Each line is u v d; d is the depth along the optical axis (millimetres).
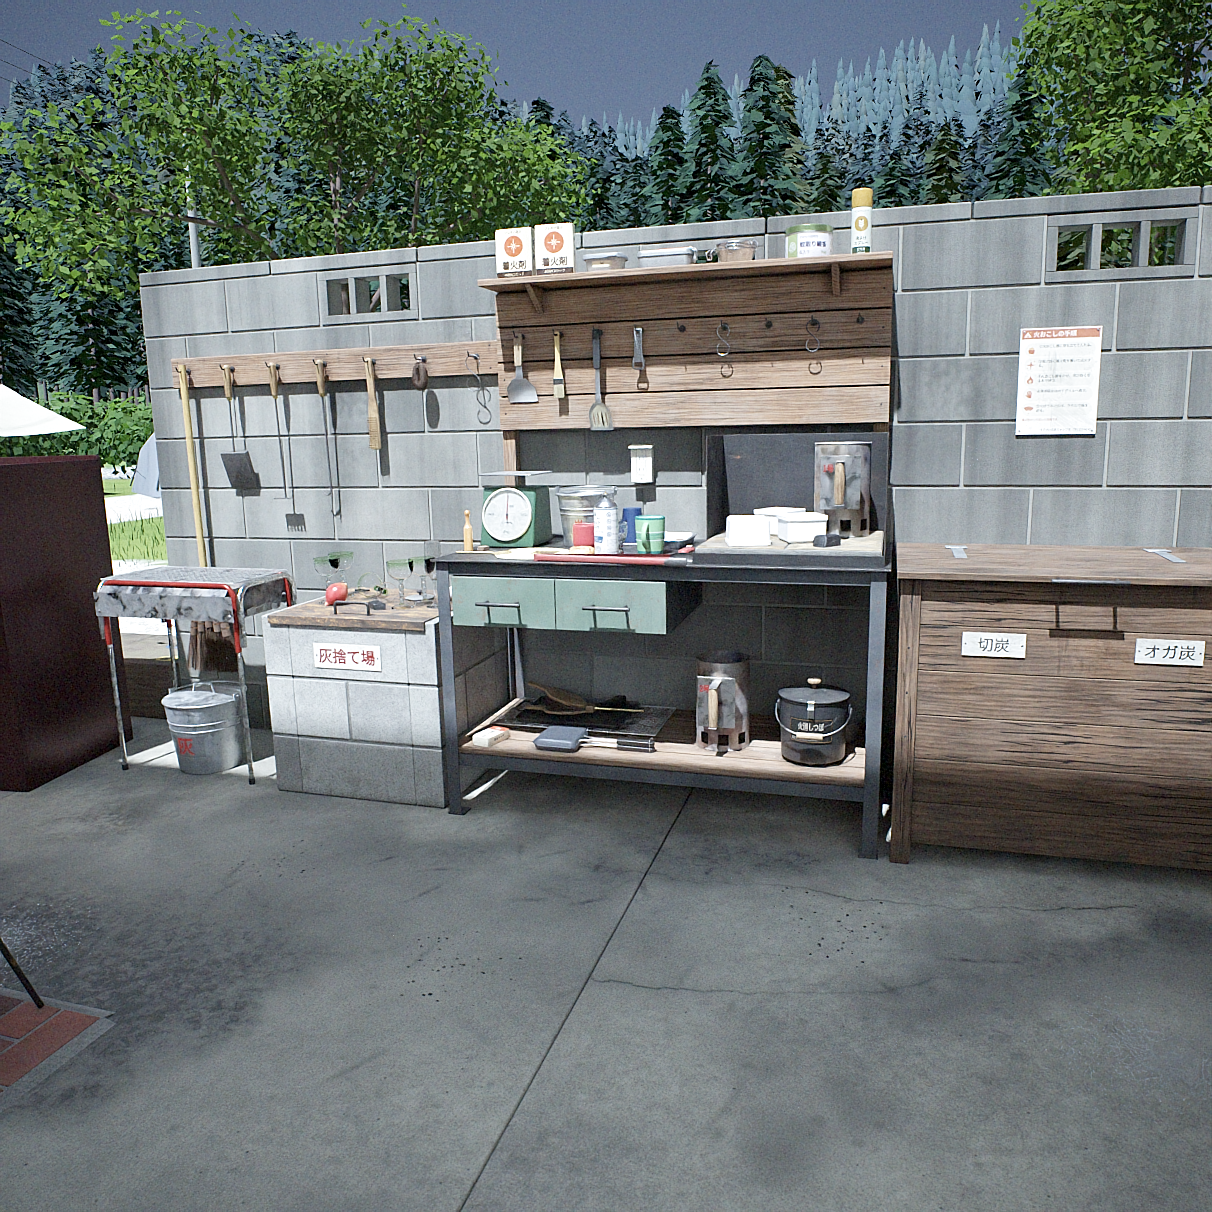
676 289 2905
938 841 2476
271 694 3055
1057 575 2242
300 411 3456
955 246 2724
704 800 2970
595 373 2990
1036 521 2798
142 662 3934
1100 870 2438
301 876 2512
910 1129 1556
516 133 15726
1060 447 2742
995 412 2776
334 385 3395
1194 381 2609
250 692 3758
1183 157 12698
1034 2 16653
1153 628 2230
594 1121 1595
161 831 2813
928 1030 1814
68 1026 1855
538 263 2957
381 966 2079
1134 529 2724
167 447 3658
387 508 3425
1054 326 2687
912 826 2489
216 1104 1649
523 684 3367
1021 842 2413
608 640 3269
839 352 2800
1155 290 2596
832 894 2356
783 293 2815
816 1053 1757
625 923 2242
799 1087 1666
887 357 2764
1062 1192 1414
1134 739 2288
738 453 2938
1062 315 2676
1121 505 2723
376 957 2115
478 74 14932
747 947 2125
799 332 2823
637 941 2161
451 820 2859
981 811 2429
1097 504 2741
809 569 2435
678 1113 1610
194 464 3570
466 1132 1575
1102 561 2444
